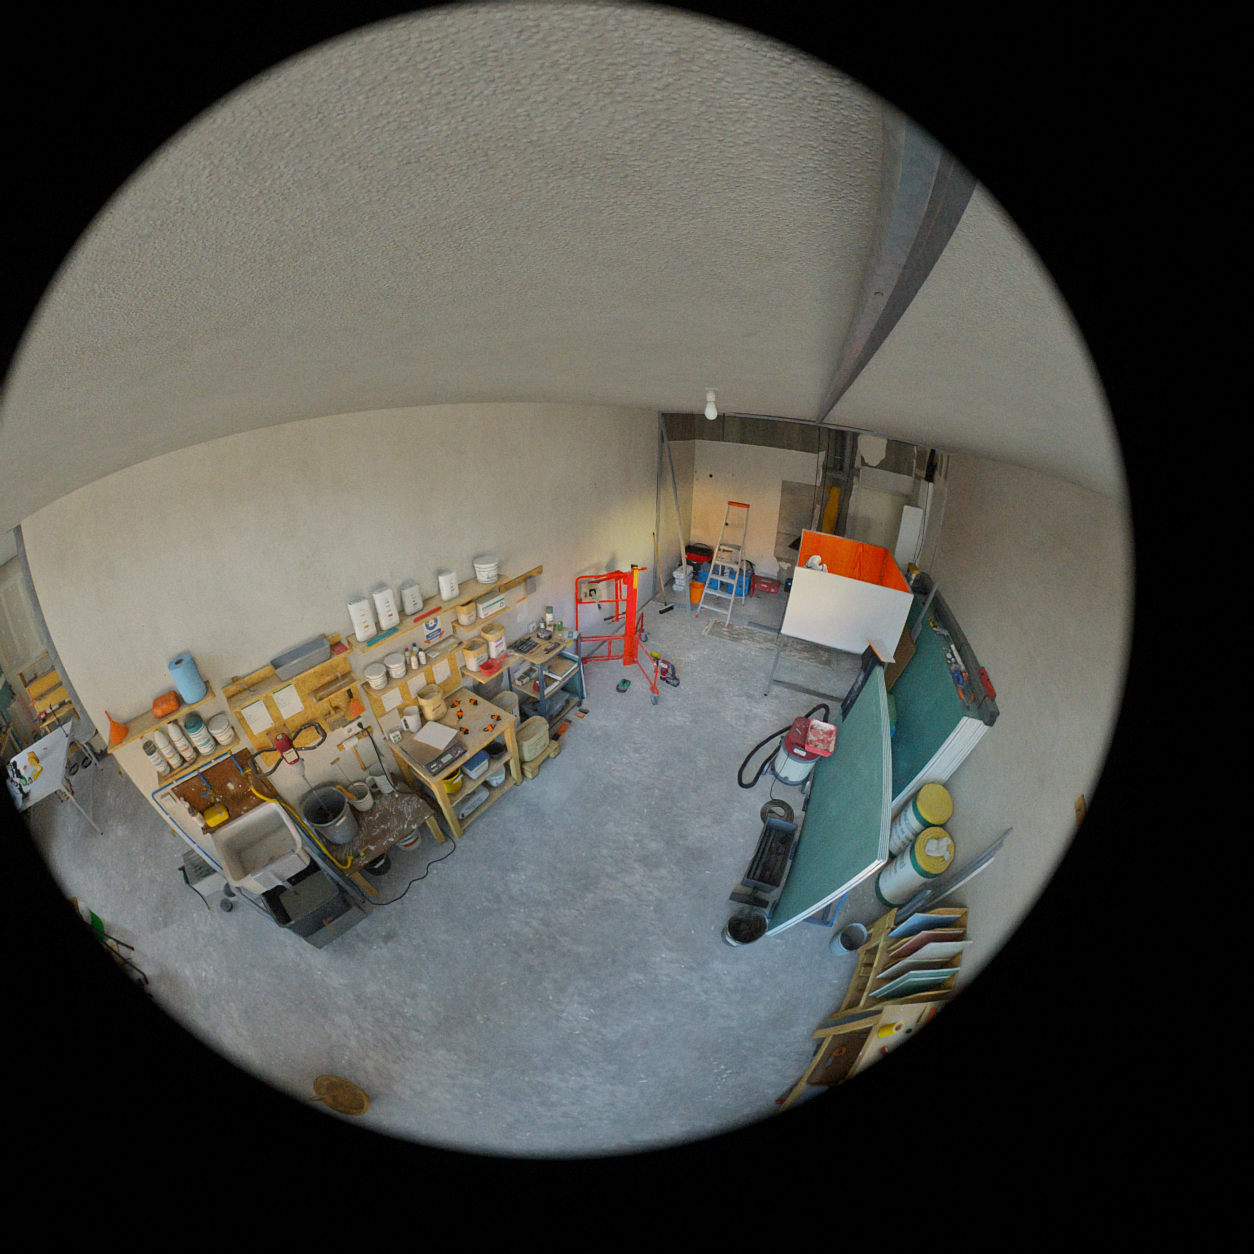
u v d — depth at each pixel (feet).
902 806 5.867
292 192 0.345
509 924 5.743
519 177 0.505
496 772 9.120
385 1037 2.621
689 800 8.639
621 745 10.824
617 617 14.414
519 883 6.756
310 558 5.946
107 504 2.666
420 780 8.181
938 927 1.816
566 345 2.515
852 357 1.694
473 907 6.103
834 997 2.356
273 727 5.544
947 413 2.311
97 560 2.631
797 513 18.689
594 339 2.316
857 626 9.287
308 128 0.179
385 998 3.576
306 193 0.370
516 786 9.542
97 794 4.679
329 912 4.635
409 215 0.602
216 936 3.270
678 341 2.242
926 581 10.245
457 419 7.901
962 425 2.585
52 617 1.844
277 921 3.719
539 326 1.937
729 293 1.190
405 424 6.908
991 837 2.152
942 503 9.547
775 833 7.071
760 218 0.565
